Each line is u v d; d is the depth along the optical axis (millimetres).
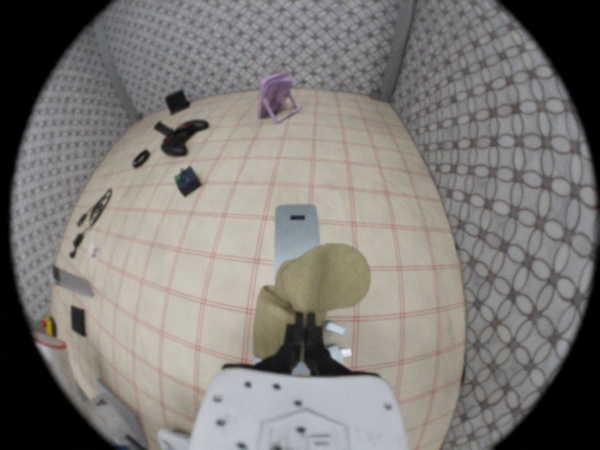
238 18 302
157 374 149
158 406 111
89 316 158
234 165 362
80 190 343
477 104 170
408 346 194
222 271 251
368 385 61
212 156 380
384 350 195
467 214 245
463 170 251
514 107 86
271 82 351
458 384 137
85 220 286
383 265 259
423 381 159
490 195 184
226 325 212
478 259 209
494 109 133
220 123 461
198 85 547
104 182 367
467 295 215
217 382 56
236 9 263
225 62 472
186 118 509
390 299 233
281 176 344
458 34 113
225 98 574
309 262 211
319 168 357
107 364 117
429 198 329
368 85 549
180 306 218
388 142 419
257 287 242
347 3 249
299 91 581
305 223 292
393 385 164
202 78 517
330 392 58
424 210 313
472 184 227
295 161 366
